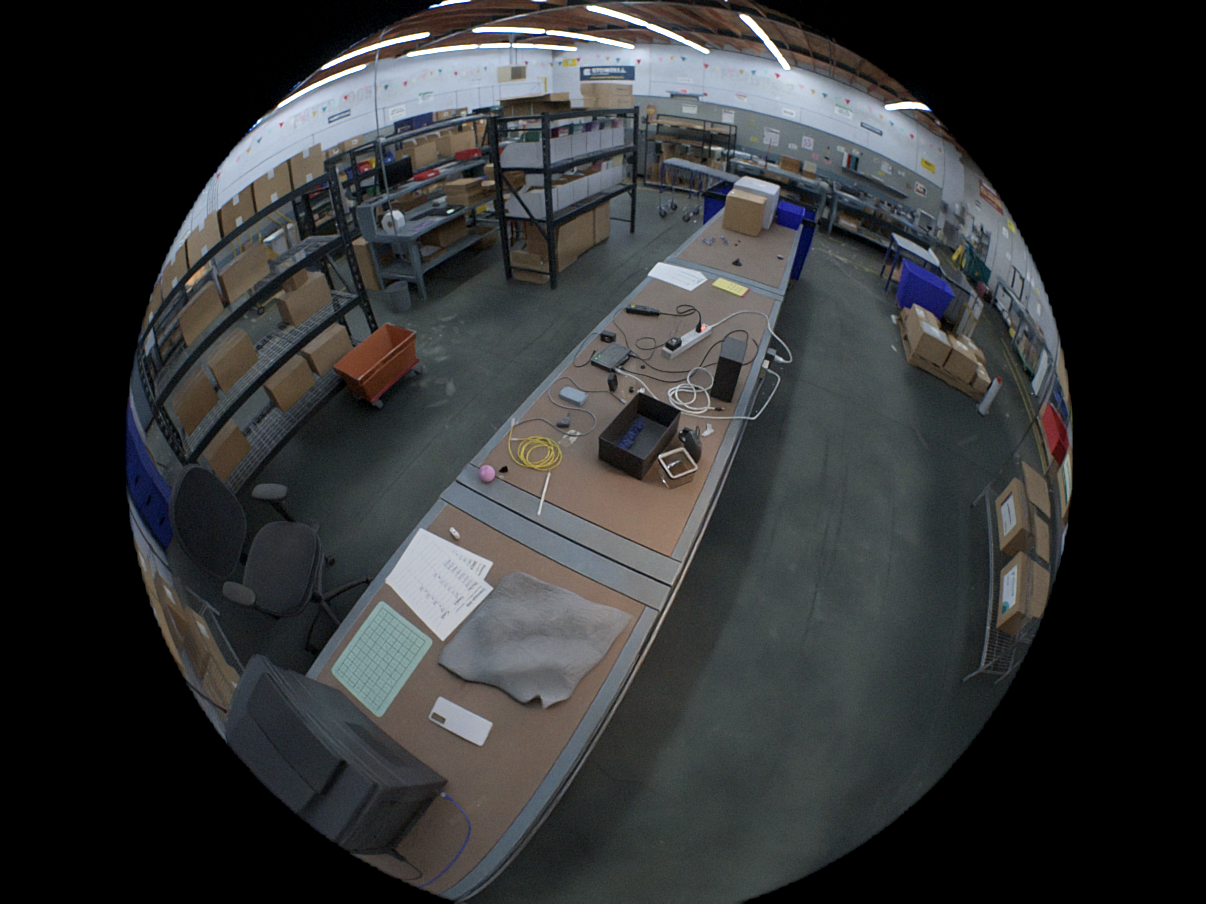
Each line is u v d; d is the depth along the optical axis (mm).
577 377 1688
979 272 5567
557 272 4187
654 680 1713
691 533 1233
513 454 1428
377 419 2788
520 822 679
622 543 1214
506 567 1158
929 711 1347
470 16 3619
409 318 3685
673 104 5719
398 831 557
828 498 2352
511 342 3346
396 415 2811
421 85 6786
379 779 475
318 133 5244
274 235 4458
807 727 1482
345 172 4424
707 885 899
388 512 2284
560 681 932
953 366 3052
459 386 2998
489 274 4218
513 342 3345
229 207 1217
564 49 9397
